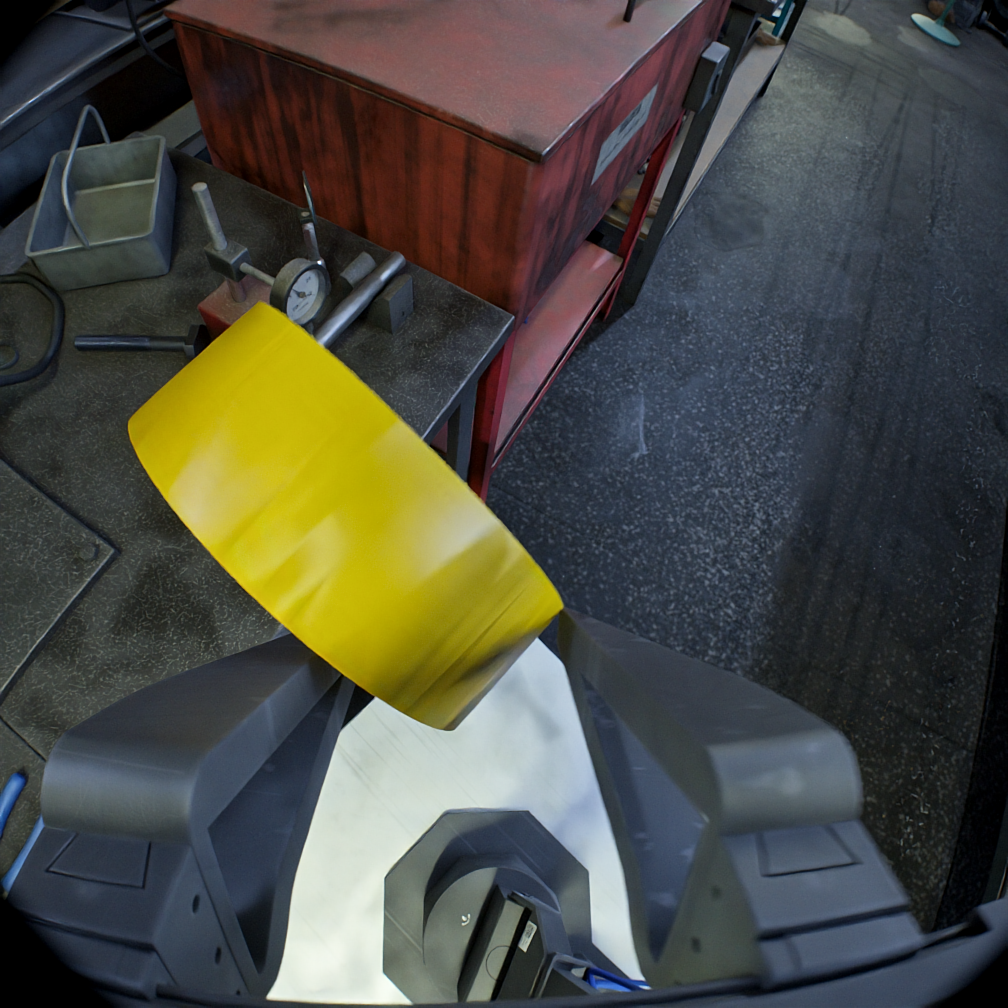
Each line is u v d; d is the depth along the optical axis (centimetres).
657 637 127.0
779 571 138.4
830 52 276.8
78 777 6.0
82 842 5.8
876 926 5.6
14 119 58.2
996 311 198.8
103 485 48.9
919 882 110.1
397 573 10.0
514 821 56.9
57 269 54.4
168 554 47.2
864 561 143.0
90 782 6.0
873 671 130.3
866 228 206.7
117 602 44.8
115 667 42.7
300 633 9.5
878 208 214.5
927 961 5.1
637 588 131.4
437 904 46.8
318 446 9.8
